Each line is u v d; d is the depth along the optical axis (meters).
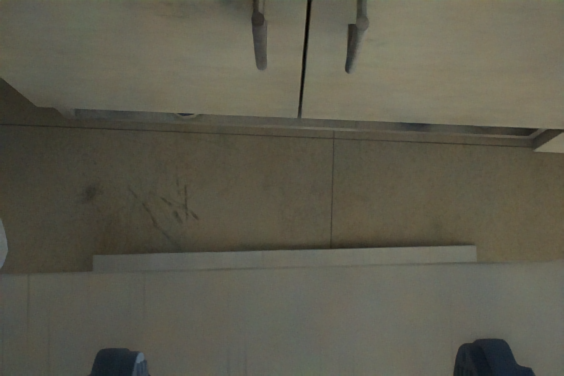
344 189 1.388
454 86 0.992
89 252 1.385
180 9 0.776
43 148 1.405
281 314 0.576
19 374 0.575
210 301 0.578
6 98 1.416
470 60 0.889
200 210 1.389
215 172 1.395
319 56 0.900
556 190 1.382
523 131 1.344
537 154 1.388
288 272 0.579
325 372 0.571
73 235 1.389
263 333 0.575
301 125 1.352
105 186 1.397
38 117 1.411
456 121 1.171
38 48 0.919
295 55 0.900
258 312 0.576
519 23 0.770
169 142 1.402
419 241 1.377
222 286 0.579
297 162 1.395
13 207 1.396
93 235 1.388
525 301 0.574
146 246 1.385
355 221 1.382
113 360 0.199
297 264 1.363
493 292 0.575
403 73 0.949
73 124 1.409
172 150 1.401
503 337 0.571
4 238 1.317
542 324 0.572
